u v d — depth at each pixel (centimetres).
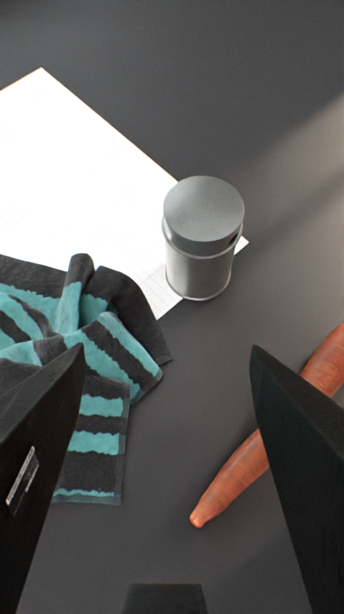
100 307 29.3
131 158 37.3
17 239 34.0
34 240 33.9
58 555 25.0
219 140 38.1
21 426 8.3
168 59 42.7
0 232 34.3
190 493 26.4
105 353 27.3
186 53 43.0
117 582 24.4
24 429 8.5
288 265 32.9
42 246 33.7
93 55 43.1
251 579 24.4
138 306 31.1
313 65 42.2
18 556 8.6
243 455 25.5
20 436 8.3
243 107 39.8
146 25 45.0
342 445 7.7
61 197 35.6
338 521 7.5
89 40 44.1
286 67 42.1
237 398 28.7
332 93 40.5
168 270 30.4
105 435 27.2
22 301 29.9
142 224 34.5
